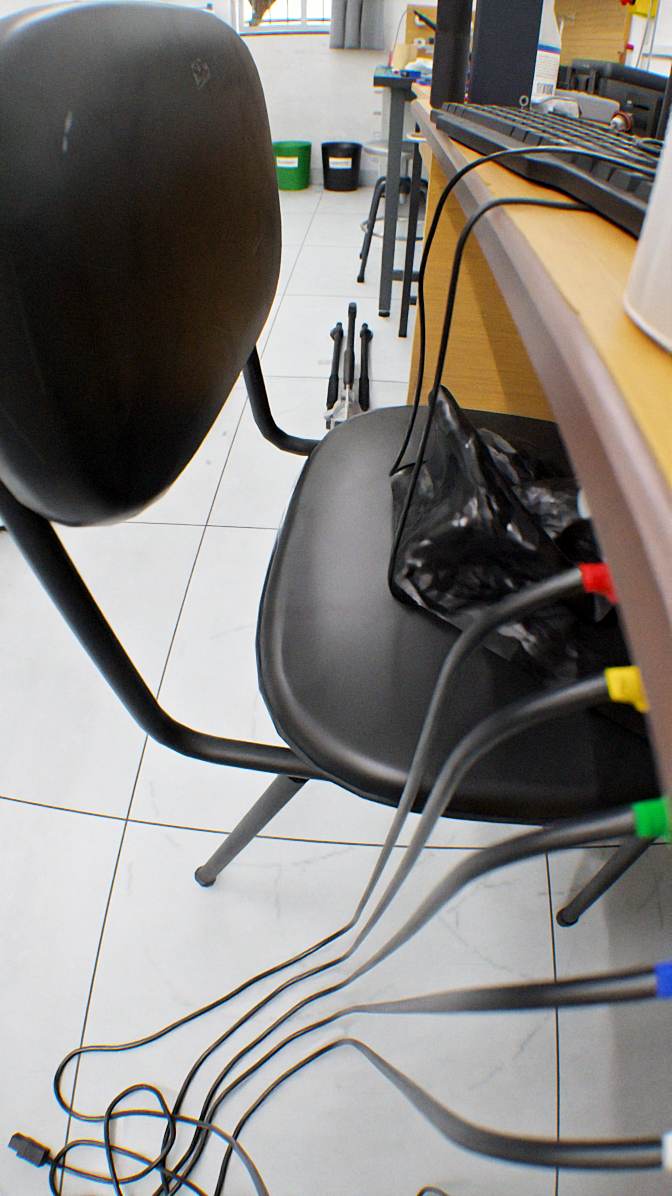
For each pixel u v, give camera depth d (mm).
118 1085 540
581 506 183
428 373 1039
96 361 222
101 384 228
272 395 1478
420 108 593
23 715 873
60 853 734
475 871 138
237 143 339
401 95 1267
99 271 211
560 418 140
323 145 2934
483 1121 521
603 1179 452
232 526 1158
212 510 1188
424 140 993
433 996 152
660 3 879
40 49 145
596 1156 72
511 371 1018
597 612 435
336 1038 595
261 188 403
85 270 202
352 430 605
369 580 465
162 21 218
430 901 175
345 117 2881
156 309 263
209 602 1033
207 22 268
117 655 349
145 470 277
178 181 264
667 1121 490
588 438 121
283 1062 574
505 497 414
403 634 431
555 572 420
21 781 800
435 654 420
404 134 2345
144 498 283
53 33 149
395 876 288
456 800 364
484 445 434
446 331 265
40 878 708
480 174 273
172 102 242
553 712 140
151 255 250
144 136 223
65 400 207
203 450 1321
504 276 198
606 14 1145
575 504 453
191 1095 541
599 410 118
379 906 357
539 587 161
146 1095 536
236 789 811
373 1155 498
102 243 209
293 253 2242
